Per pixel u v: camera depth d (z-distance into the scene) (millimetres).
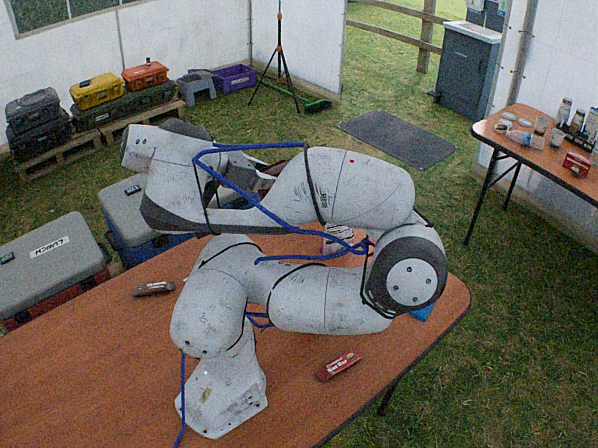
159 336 1016
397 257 531
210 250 715
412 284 524
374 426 1558
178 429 825
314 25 3575
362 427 1533
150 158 653
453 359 1789
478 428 1522
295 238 1316
